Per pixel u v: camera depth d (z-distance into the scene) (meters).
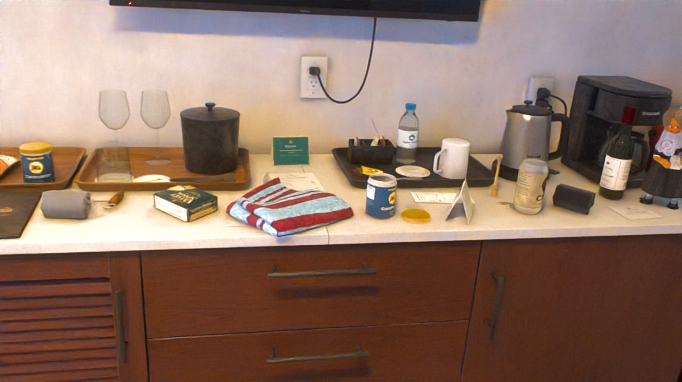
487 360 1.476
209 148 1.499
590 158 1.744
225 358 1.332
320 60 1.668
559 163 1.819
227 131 1.504
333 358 1.333
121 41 1.572
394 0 1.592
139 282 1.227
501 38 1.764
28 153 1.352
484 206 1.451
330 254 1.286
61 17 1.525
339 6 1.571
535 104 1.834
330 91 1.726
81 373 1.285
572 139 1.744
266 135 1.738
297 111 1.729
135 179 1.464
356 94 1.671
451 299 1.389
